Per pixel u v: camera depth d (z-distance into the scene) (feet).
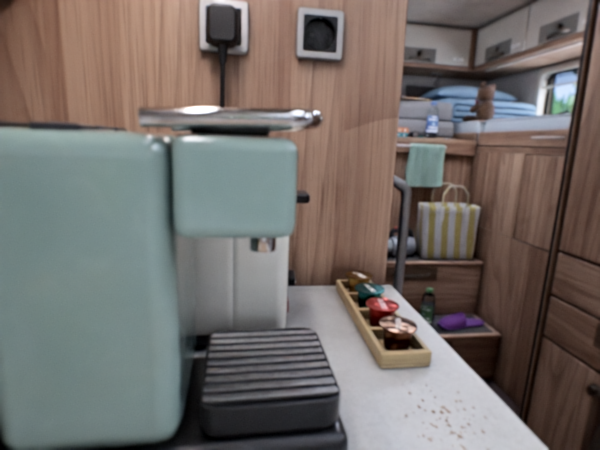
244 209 0.663
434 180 6.567
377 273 1.893
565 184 3.988
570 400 3.859
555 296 4.138
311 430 0.811
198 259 1.142
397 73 1.710
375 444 0.874
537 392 4.318
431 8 7.939
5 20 1.456
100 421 0.695
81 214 0.618
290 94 1.664
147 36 1.539
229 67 1.607
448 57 9.107
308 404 0.783
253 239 0.841
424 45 8.971
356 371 1.159
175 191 0.644
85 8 1.487
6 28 1.462
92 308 0.652
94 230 0.627
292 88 1.660
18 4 1.451
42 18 1.473
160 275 0.667
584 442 3.676
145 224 0.640
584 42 3.738
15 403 0.661
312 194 1.767
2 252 0.608
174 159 0.633
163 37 1.548
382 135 1.757
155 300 0.672
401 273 2.072
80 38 1.506
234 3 1.524
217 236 0.673
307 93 1.673
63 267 0.630
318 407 0.789
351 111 1.716
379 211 1.830
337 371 1.155
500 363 5.996
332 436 0.802
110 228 0.630
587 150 3.711
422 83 10.228
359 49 1.666
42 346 0.649
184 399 0.800
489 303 6.308
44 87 1.523
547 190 5.085
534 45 7.182
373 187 1.801
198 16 1.551
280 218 0.678
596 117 3.611
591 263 3.686
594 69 3.632
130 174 0.619
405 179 6.727
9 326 0.633
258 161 0.651
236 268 1.163
